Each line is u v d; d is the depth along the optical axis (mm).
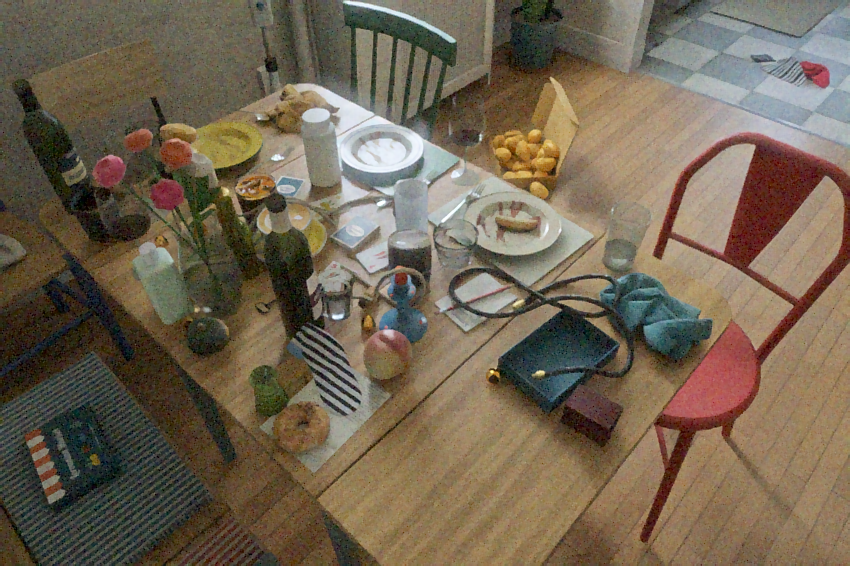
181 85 2252
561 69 3362
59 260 1705
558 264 1241
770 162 1312
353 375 1061
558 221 1297
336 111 1649
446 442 974
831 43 3529
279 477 1740
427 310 1165
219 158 1495
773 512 1651
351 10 1886
